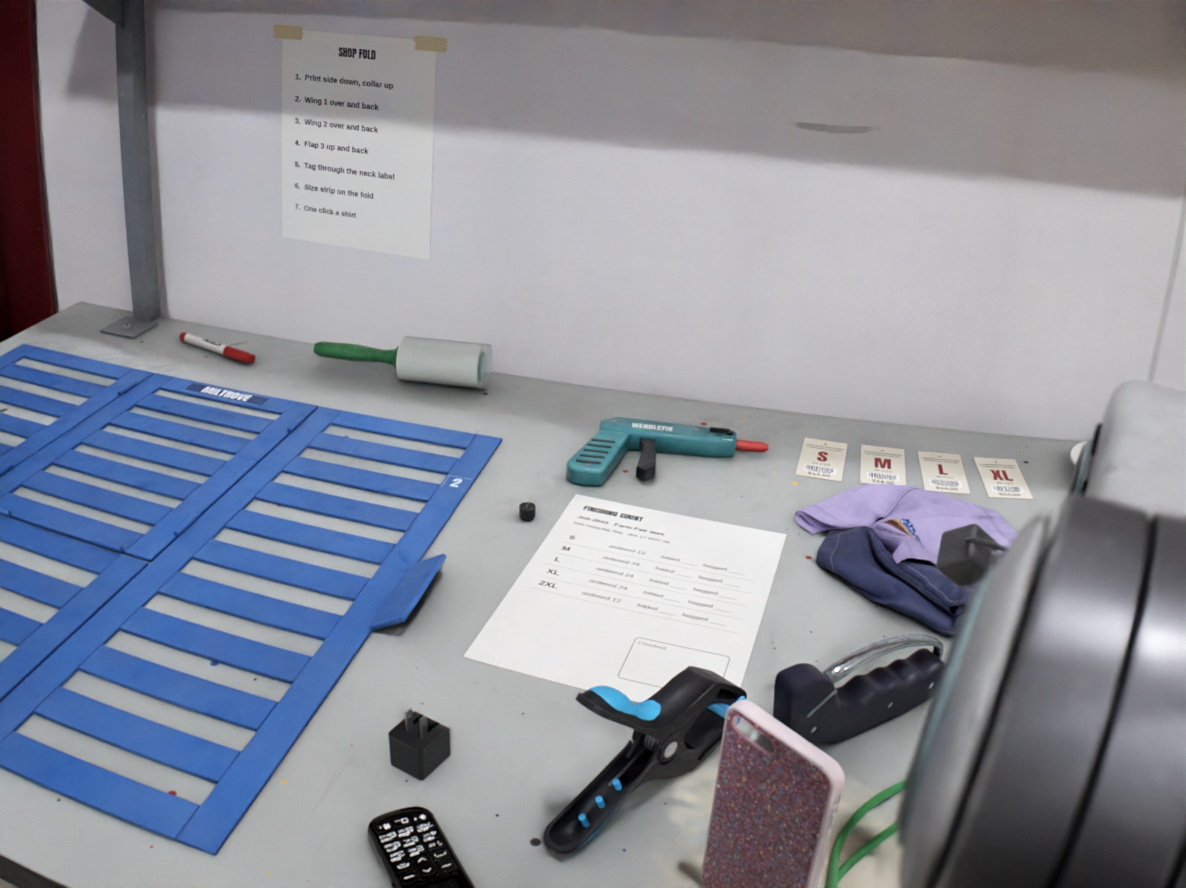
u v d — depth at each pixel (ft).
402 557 3.000
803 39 3.849
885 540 3.035
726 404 4.137
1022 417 3.966
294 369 4.272
